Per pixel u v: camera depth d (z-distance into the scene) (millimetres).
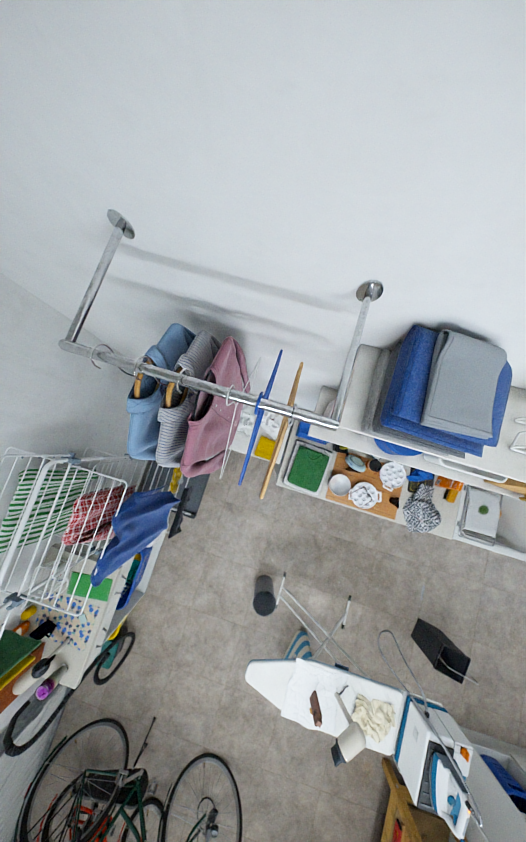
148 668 2041
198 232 378
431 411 379
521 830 1417
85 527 950
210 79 210
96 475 1239
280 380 1008
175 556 2160
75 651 1272
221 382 572
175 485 1762
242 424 1367
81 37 209
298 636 2003
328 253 344
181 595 2116
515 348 417
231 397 358
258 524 2193
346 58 178
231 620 2087
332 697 1236
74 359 1138
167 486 2240
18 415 965
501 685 2005
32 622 1293
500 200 231
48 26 208
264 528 2188
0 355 844
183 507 1699
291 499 2220
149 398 532
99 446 1497
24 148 327
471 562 2136
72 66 229
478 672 2019
